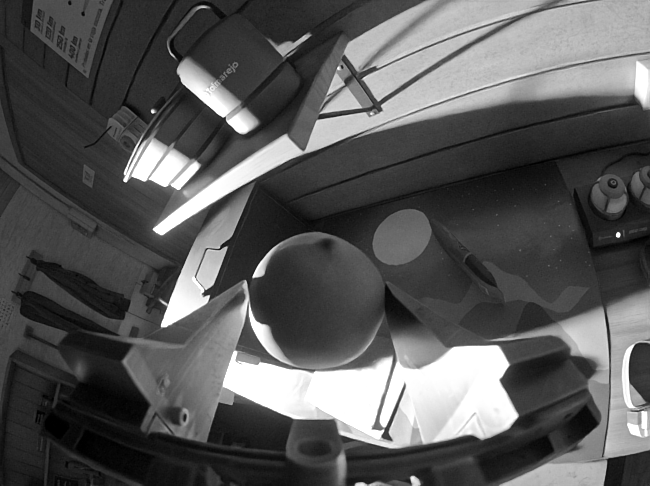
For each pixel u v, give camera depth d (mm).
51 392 985
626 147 260
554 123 311
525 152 386
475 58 278
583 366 214
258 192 584
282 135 170
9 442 553
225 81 176
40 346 1027
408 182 544
